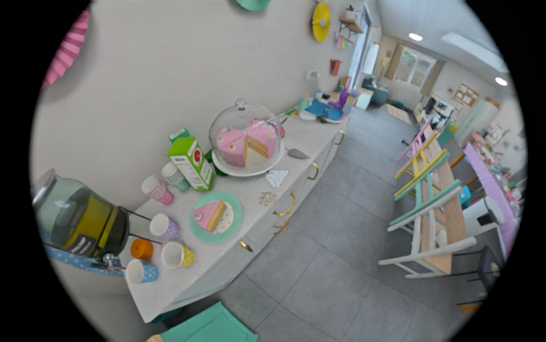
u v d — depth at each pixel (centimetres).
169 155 30.2
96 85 14.0
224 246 33.6
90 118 15.8
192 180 39.7
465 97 192.4
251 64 51.2
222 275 50.5
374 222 110.9
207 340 25.7
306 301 68.9
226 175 51.0
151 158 37.6
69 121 10.9
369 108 321.1
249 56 47.8
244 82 54.5
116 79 17.8
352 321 53.6
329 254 94.0
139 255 23.4
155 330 30.8
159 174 42.9
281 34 51.2
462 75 167.5
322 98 116.1
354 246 96.9
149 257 26.4
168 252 25.3
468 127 206.1
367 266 83.1
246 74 52.6
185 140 33.3
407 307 49.6
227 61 42.2
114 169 26.7
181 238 33.3
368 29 164.1
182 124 42.5
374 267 81.5
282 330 53.5
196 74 36.4
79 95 11.2
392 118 294.2
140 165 34.8
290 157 59.5
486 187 62.1
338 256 92.2
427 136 108.8
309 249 97.8
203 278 34.1
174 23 20.7
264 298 70.6
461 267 52.7
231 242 34.6
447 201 49.8
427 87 280.8
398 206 120.8
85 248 9.1
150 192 31.5
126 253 25.1
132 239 29.0
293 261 91.2
